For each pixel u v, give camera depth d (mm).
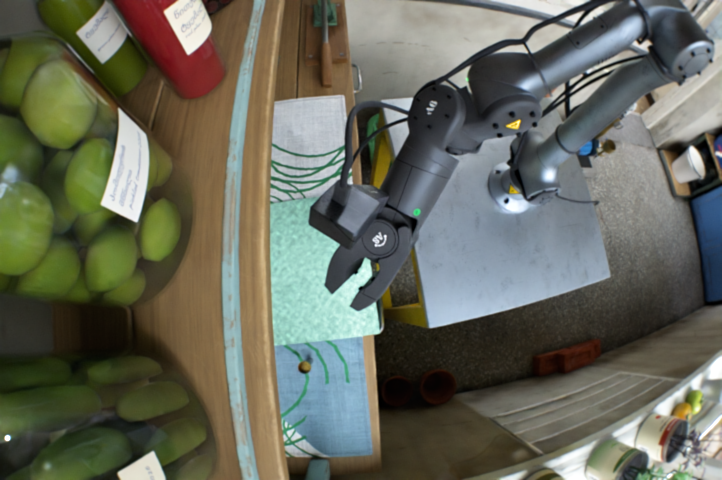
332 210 243
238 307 172
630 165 1577
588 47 183
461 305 528
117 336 217
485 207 569
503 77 250
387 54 1070
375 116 1324
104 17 180
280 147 617
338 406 505
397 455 744
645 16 129
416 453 742
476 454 666
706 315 1094
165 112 267
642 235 1462
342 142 619
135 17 153
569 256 547
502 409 965
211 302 226
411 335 1357
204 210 243
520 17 822
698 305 1332
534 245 552
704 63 123
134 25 161
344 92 650
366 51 1051
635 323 1334
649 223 1481
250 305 226
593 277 536
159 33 176
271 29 291
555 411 804
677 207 1513
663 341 1062
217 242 236
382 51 1053
